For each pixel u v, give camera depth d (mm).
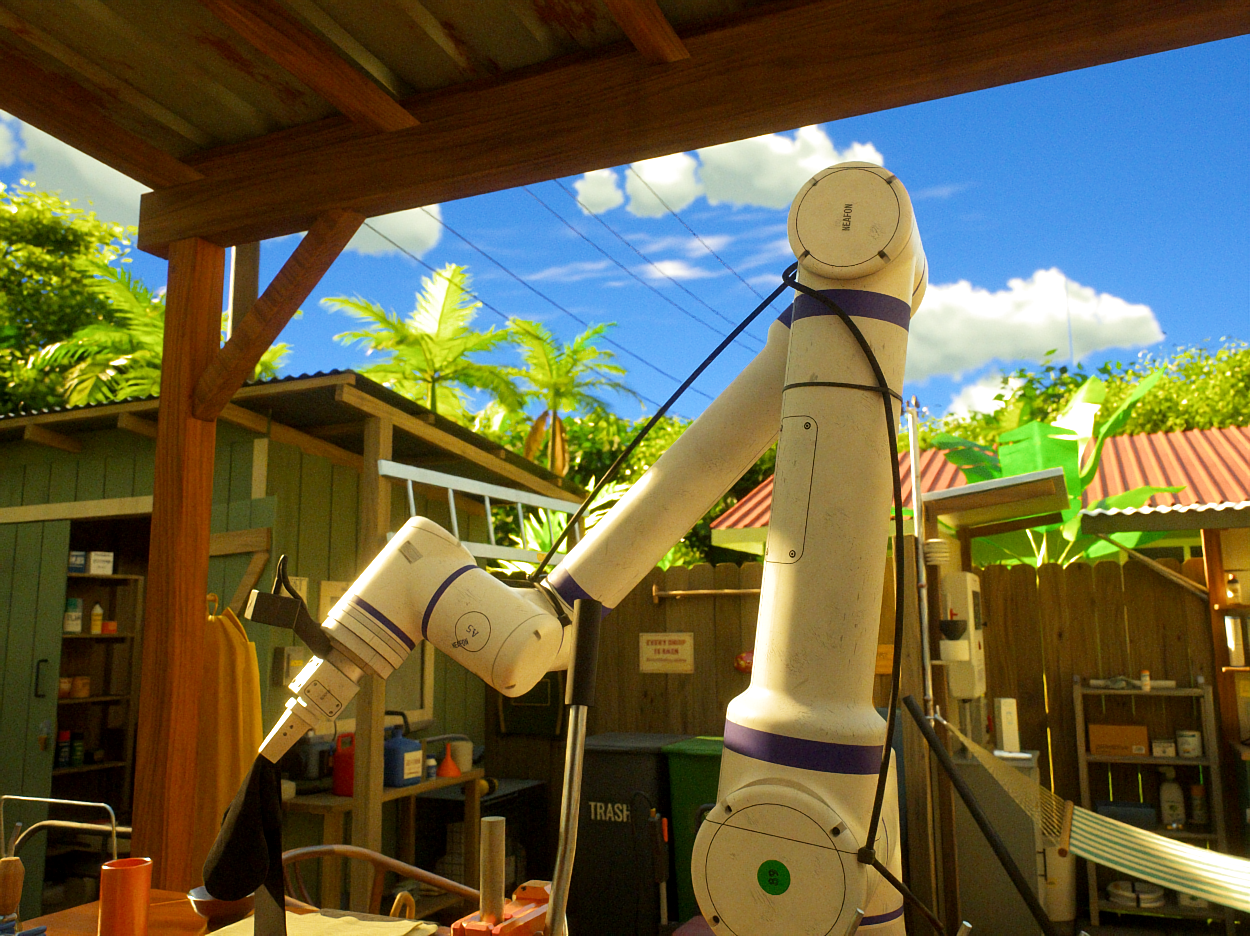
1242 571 5260
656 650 5510
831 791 919
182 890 2171
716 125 1849
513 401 25673
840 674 950
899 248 967
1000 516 5466
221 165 2497
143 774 2177
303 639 1121
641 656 5540
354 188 2166
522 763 5749
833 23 1770
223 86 2267
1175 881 3078
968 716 4640
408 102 2243
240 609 4097
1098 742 5257
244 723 2257
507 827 5197
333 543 4782
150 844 2141
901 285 1002
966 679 4562
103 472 4846
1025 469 7454
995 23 1654
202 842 2251
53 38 2105
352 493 4933
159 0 1944
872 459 976
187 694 2221
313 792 4248
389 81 2211
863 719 947
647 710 5488
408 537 1165
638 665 5546
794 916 899
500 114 2036
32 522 5019
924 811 4197
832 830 911
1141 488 8387
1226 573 5288
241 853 1054
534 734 5705
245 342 2253
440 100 2208
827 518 965
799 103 1777
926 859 4168
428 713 5332
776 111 1801
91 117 2255
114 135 2307
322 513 4729
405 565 1146
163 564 2239
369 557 4065
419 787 4477
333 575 4765
